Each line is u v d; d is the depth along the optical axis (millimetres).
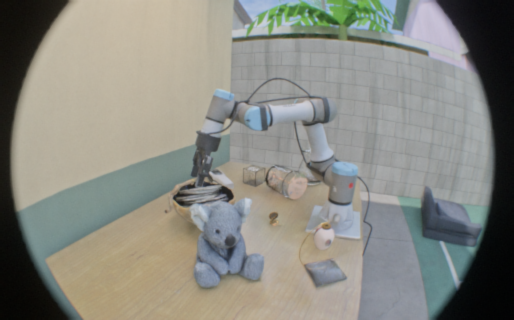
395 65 2211
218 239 465
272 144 3197
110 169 711
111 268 457
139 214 761
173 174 1064
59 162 496
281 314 385
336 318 355
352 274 489
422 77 2073
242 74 3110
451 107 1953
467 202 2036
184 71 1014
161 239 631
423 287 1009
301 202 921
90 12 451
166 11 789
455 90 1851
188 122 1118
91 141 616
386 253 1512
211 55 1190
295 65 2777
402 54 2117
